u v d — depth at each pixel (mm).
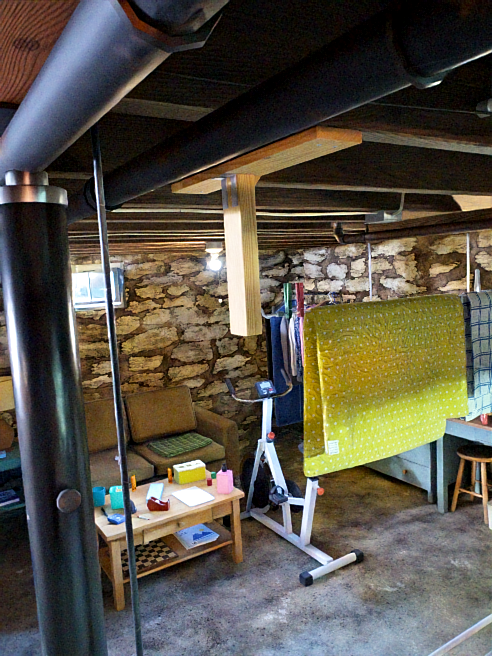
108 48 258
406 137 868
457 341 1376
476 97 949
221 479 3297
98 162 476
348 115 791
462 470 3808
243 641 2636
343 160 1378
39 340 516
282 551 3453
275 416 5713
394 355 1263
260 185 1282
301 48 737
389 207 2068
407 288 4604
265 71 708
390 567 3202
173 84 639
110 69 275
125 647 2642
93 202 828
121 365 4755
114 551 2894
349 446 1173
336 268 5352
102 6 239
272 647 2583
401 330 1267
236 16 679
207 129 504
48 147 423
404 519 3787
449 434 4058
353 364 1193
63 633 551
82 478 553
